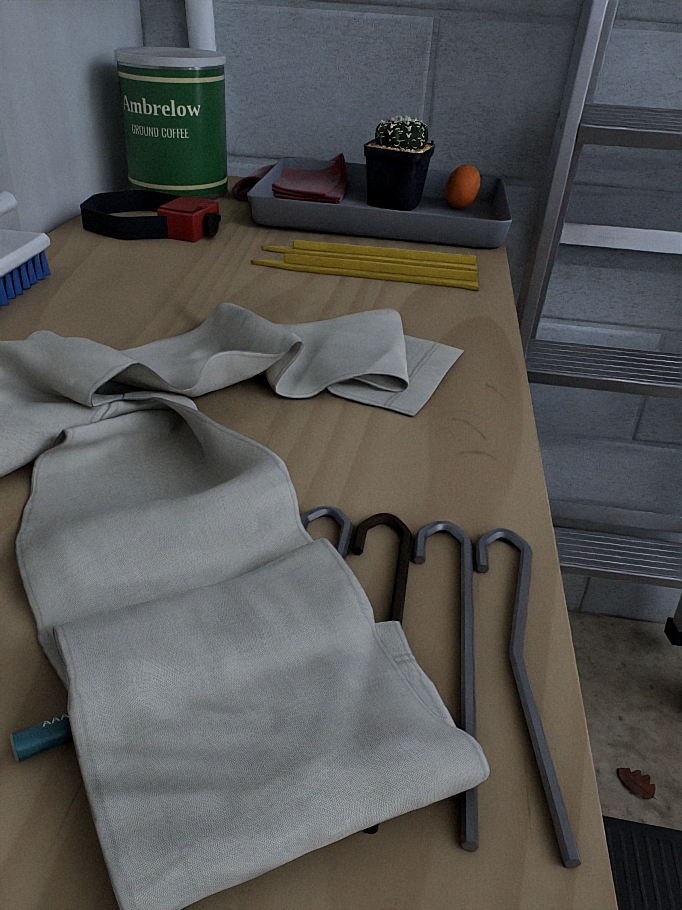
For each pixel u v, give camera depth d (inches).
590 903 9.45
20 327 23.29
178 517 13.86
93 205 33.21
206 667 11.45
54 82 32.04
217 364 19.30
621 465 50.49
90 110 35.59
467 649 12.66
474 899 9.42
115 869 8.79
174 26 39.87
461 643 12.89
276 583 13.22
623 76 38.15
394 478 17.28
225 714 10.82
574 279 44.14
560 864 9.85
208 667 11.46
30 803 10.19
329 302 26.39
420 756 9.99
